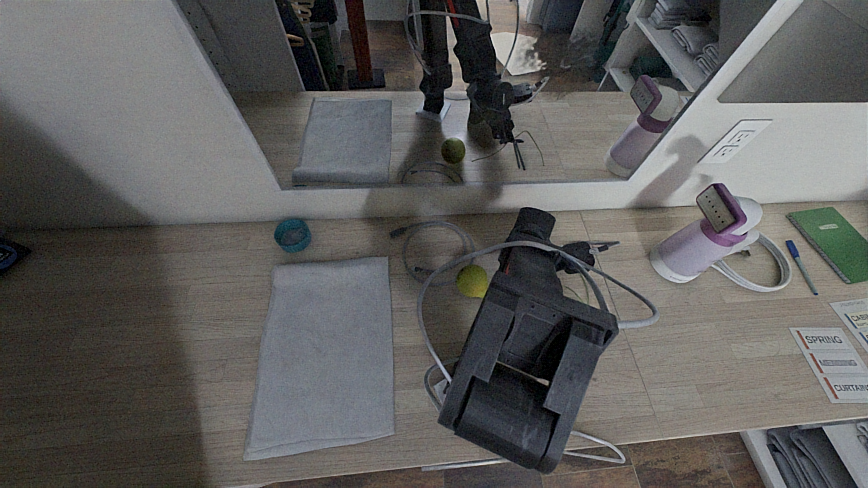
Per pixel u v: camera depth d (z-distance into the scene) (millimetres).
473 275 637
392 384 587
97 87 454
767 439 1313
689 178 756
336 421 549
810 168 763
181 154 568
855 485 1092
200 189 648
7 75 430
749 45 483
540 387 236
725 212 542
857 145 705
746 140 654
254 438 530
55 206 654
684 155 684
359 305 658
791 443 1242
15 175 577
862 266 775
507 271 362
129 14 382
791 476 1221
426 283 361
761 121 613
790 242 800
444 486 1239
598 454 1323
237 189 657
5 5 365
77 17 380
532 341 238
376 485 1228
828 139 679
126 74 442
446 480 1249
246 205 703
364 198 717
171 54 424
